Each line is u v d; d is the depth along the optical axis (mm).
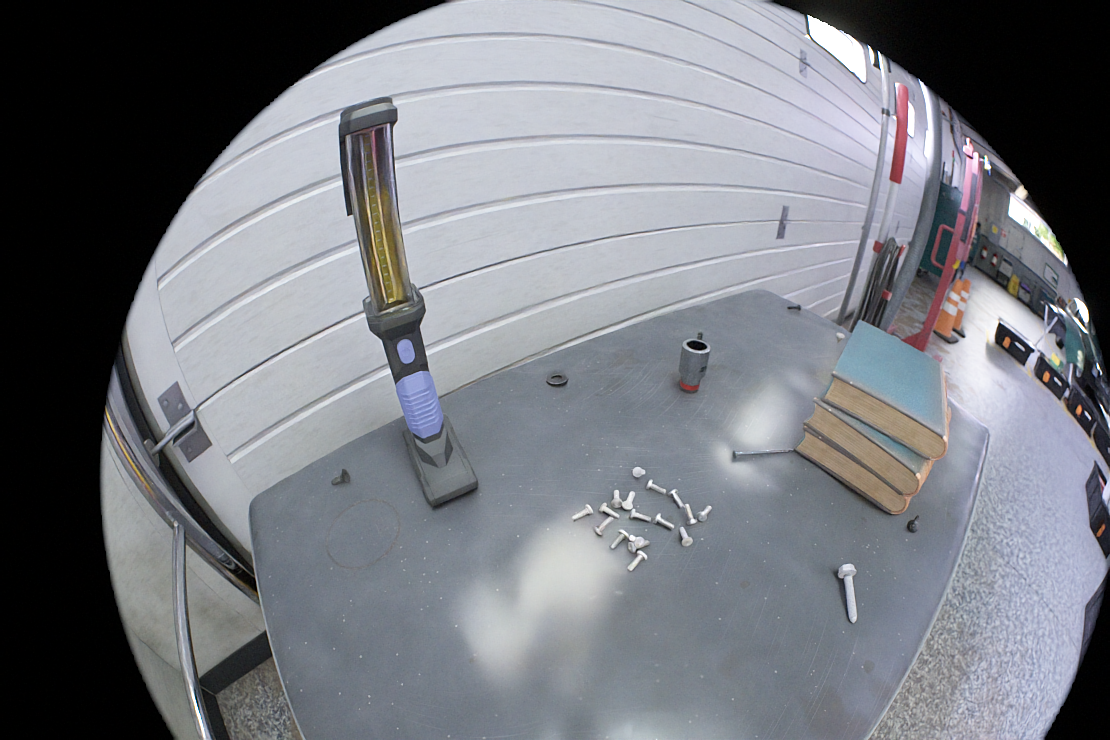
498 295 611
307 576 305
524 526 358
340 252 395
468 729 238
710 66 503
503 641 287
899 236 2090
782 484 405
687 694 263
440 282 532
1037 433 1481
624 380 513
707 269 935
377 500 370
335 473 392
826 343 633
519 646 285
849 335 673
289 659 250
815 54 569
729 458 426
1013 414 1569
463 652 277
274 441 464
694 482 401
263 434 447
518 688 263
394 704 243
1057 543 941
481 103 368
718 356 567
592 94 449
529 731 241
